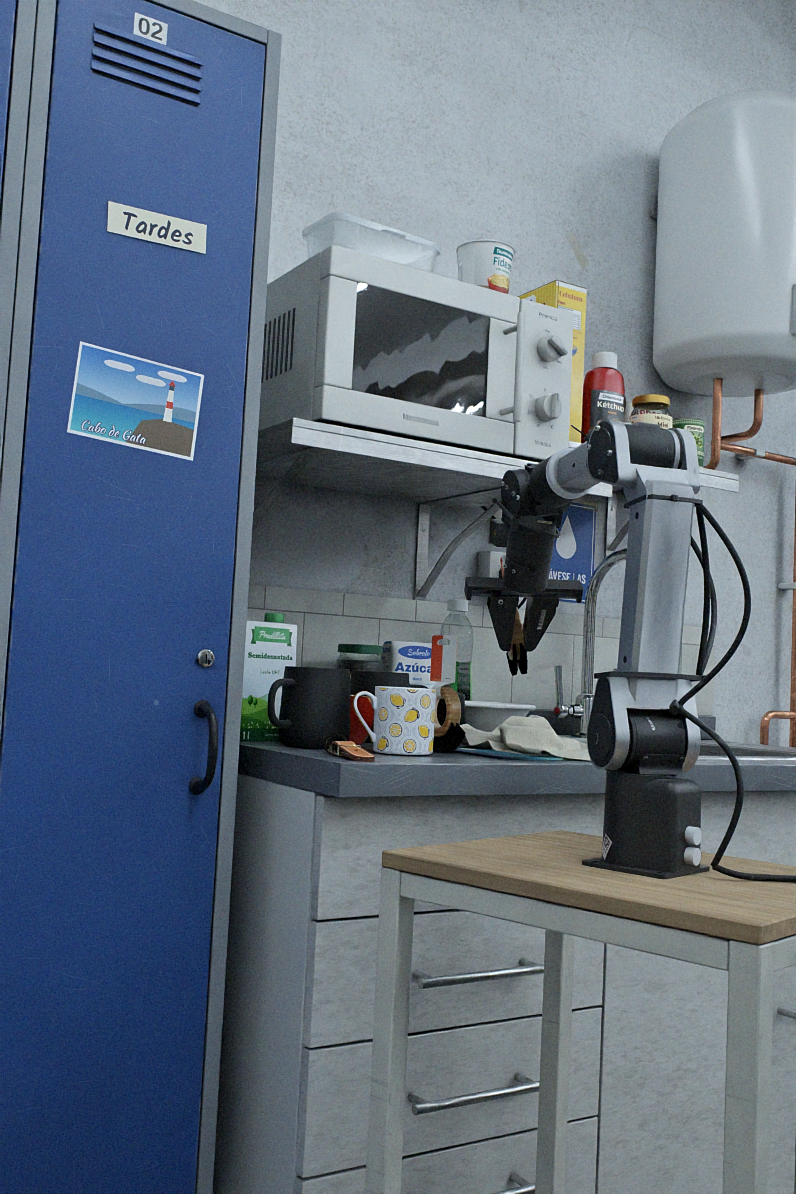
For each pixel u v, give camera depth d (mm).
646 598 1064
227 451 1351
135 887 1272
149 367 1301
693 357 2148
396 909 1080
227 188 1363
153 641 1294
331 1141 1270
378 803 1319
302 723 1454
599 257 2295
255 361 1375
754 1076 828
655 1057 1539
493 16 2170
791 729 2489
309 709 1455
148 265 1306
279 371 1647
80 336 1261
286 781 1356
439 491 1904
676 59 2435
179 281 1326
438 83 2094
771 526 2546
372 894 1310
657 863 1035
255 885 1408
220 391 1349
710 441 2450
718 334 2101
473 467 1609
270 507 1879
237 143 1373
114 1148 1249
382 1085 1073
